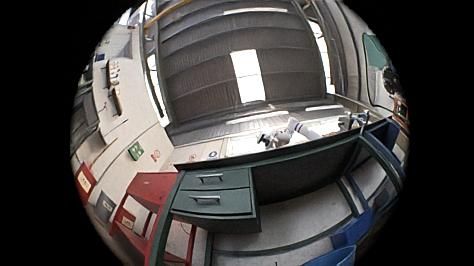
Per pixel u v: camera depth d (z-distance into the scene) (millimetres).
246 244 560
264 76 3671
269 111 3154
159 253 143
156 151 1705
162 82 3305
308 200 753
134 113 1198
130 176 952
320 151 479
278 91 3886
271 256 418
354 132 453
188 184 486
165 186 545
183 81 3727
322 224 492
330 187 752
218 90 3945
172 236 607
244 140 2118
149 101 1585
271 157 541
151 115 1657
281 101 3932
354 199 477
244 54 3279
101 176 378
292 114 2885
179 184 494
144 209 864
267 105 3980
